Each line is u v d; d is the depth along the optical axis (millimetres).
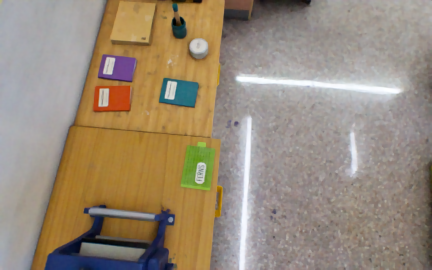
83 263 597
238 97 1823
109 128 972
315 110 1785
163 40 1086
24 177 757
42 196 843
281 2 2071
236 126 1758
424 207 1583
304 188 1627
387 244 1523
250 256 1515
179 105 994
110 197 875
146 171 900
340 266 1492
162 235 801
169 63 1052
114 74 1029
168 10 1133
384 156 1682
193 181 881
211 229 840
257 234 1550
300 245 1529
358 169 1658
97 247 706
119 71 1030
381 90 1824
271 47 1944
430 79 1845
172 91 998
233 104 1808
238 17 2008
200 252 820
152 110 991
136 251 702
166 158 913
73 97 966
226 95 1829
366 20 2007
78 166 909
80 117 986
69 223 852
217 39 1084
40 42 772
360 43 1944
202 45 1033
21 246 770
